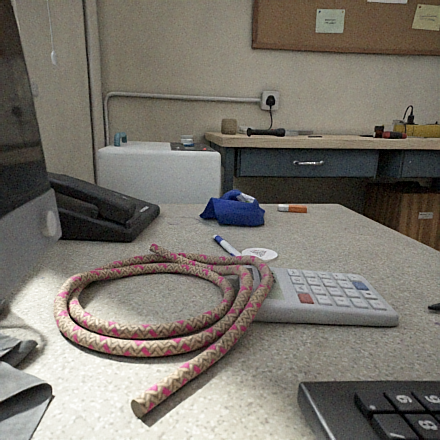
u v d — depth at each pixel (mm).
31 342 303
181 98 1984
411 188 1939
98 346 301
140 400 240
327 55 2053
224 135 1618
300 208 811
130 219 586
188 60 1960
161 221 707
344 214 811
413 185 2040
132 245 566
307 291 384
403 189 1902
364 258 544
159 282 439
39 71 990
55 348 311
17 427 233
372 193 2047
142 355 297
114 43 1895
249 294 354
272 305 354
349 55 2069
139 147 1015
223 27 1946
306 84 2074
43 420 239
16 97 192
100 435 228
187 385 271
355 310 359
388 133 1604
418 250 588
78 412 245
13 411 245
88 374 280
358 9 2008
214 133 1867
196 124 2043
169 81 1972
